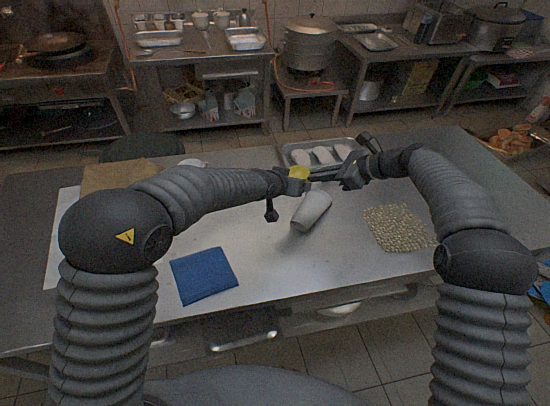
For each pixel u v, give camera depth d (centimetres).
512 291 31.5
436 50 236.4
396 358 145.7
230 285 82.2
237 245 92.4
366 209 103.9
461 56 259.0
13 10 205.5
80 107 260.0
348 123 275.6
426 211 104.0
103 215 25.3
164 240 28.5
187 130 270.7
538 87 293.4
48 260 87.1
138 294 28.1
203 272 84.9
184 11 233.1
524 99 299.6
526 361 30.4
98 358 27.5
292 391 49.7
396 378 139.8
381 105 272.5
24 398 130.9
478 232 34.7
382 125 284.2
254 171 55.8
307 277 85.6
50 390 29.4
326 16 264.1
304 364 142.9
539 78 283.1
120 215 25.6
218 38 221.7
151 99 217.1
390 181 113.9
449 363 32.2
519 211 105.1
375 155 65.4
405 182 113.7
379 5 266.0
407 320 158.5
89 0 212.8
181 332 133.3
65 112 251.1
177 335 132.4
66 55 195.8
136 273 27.5
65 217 26.1
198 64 204.3
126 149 177.5
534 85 288.4
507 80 297.5
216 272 84.9
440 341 33.7
